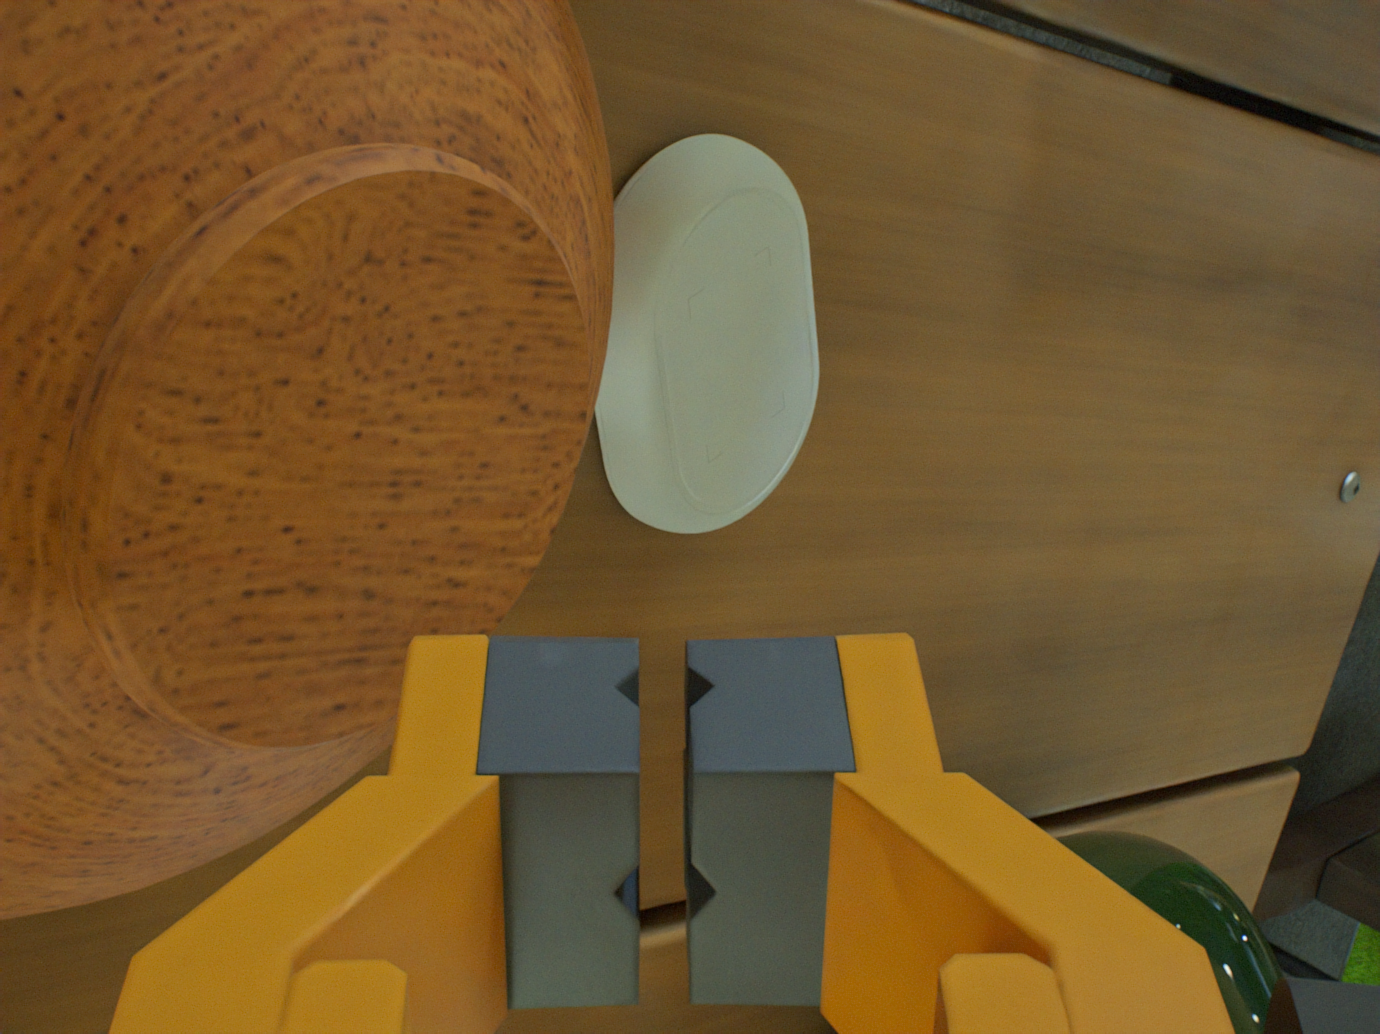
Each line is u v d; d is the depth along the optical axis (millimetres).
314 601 163
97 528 146
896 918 119
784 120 272
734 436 272
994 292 324
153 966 104
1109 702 408
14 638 152
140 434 145
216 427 150
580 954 128
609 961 128
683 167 252
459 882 119
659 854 310
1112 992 104
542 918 126
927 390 320
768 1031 352
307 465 157
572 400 177
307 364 154
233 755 171
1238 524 424
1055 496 362
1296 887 2586
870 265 297
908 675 130
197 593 154
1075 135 326
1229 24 349
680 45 252
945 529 338
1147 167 346
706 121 261
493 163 169
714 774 121
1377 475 471
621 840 123
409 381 162
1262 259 389
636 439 261
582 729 125
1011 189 318
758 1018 348
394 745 123
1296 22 366
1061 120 321
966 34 295
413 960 116
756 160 258
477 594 177
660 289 251
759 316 267
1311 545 457
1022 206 322
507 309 167
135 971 104
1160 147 347
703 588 295
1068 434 358
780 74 268
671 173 251
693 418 264
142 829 173
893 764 122
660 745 301
